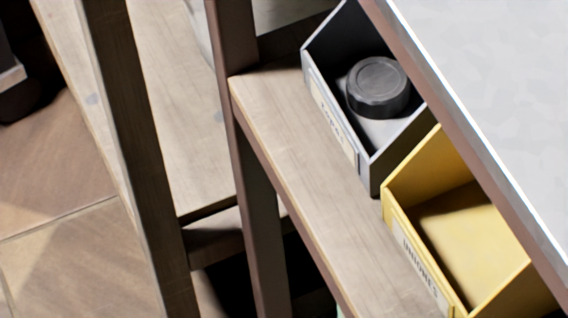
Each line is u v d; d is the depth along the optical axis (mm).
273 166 1018
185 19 1496
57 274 1561
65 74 1484
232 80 1059
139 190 1224
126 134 1160
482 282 931
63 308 1533
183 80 1444
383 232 966
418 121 935
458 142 592
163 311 1408
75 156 1661
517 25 582
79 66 1466
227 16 1013
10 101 1668
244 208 1217
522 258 940
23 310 1535
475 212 966
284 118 1033
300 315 1396
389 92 1011
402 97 1012
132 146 1175
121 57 1088
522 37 578
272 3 1279
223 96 1103
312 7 1293
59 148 1670
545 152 541
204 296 1529
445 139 928
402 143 947
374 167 955
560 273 520
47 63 1754
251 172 1168
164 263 1324
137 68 1105
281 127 1028
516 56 572
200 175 1368
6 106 1669
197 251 1335
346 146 986
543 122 550
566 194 529
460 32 582
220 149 1386
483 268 938
